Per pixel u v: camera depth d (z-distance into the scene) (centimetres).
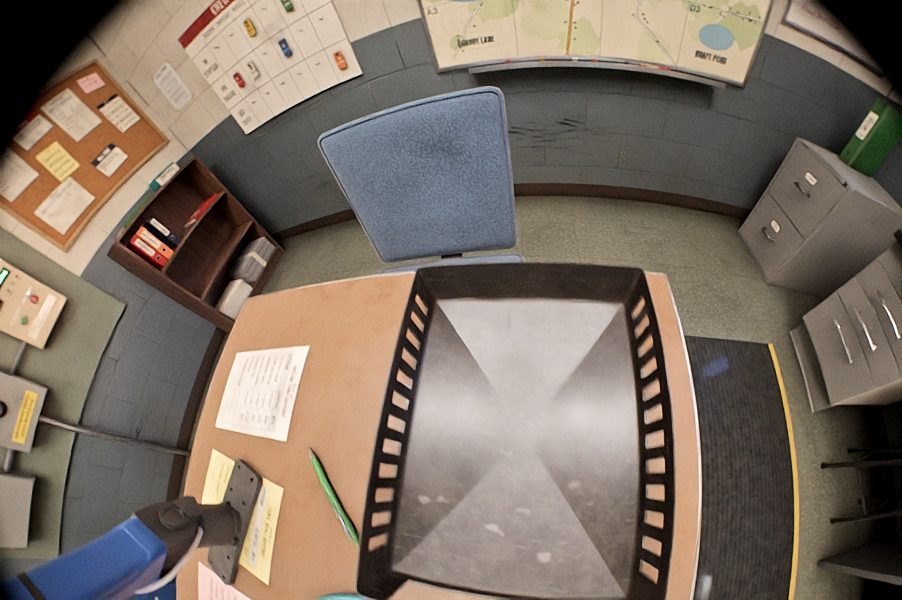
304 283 158.4
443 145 44.3
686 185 111.1
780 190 70.1
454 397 28.8
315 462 28.4
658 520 20.5
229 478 29.7
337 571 24.0
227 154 107.3
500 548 22.3
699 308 100.9
